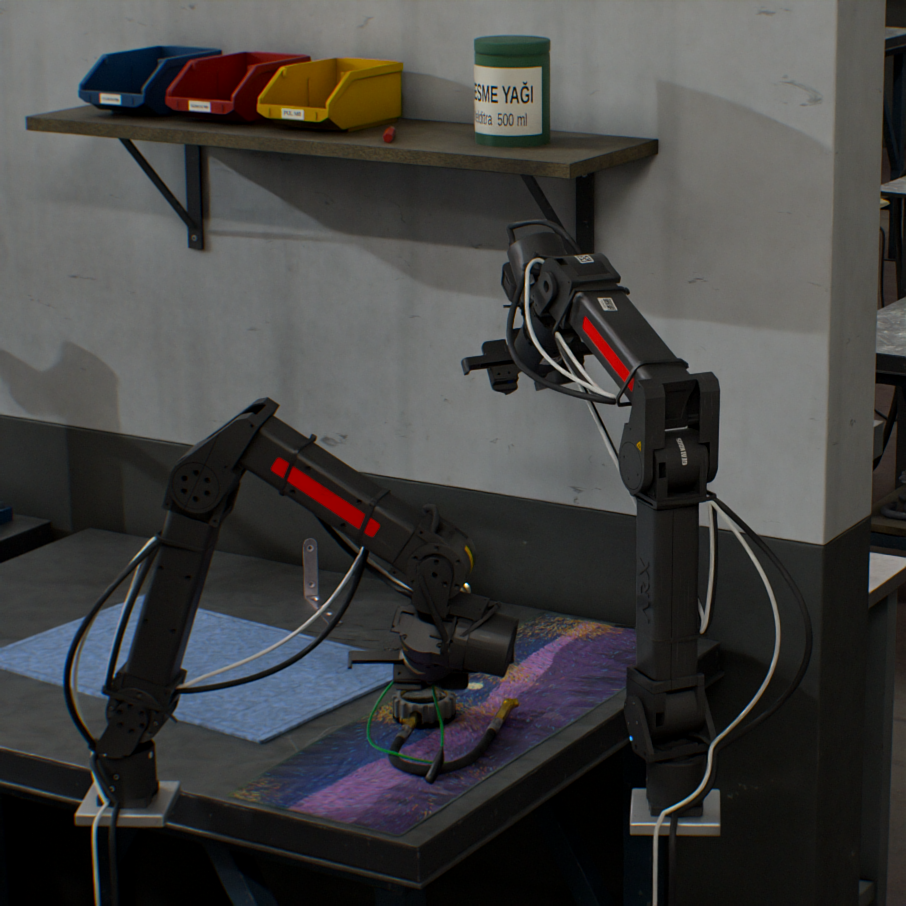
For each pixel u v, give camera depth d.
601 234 3.153
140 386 3.545
